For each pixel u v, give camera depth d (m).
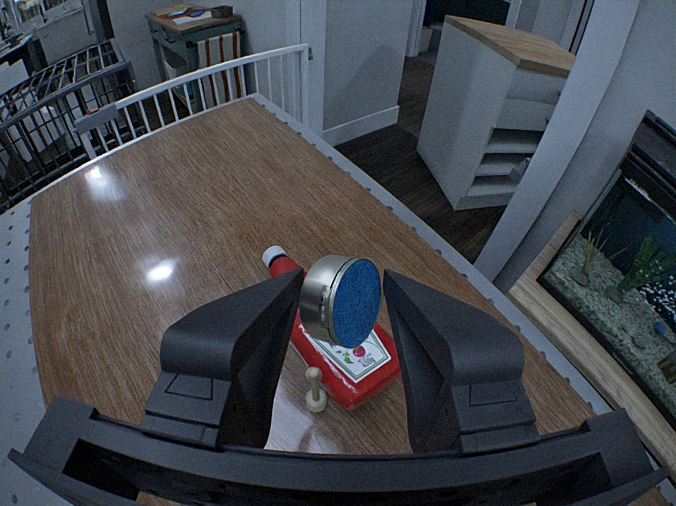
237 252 0.427
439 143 1.785
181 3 2.167
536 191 0.769
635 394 0.397
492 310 0.384
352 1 1.391
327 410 0.308
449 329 0.078
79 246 0.422
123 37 2.052
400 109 2.463
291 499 0.054
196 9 1.767
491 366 0.068
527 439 0.054
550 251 0.606
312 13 1.204
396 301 0.121
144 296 0.377
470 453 0.055
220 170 0.533
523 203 0.824
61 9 3.629
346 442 0.287
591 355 0.456
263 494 0.054
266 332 0.096
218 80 1.677
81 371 0.305
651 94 0.403
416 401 0.097
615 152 0.543
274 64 1.555
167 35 1.701
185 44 1.454
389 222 0.470
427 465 0.054
